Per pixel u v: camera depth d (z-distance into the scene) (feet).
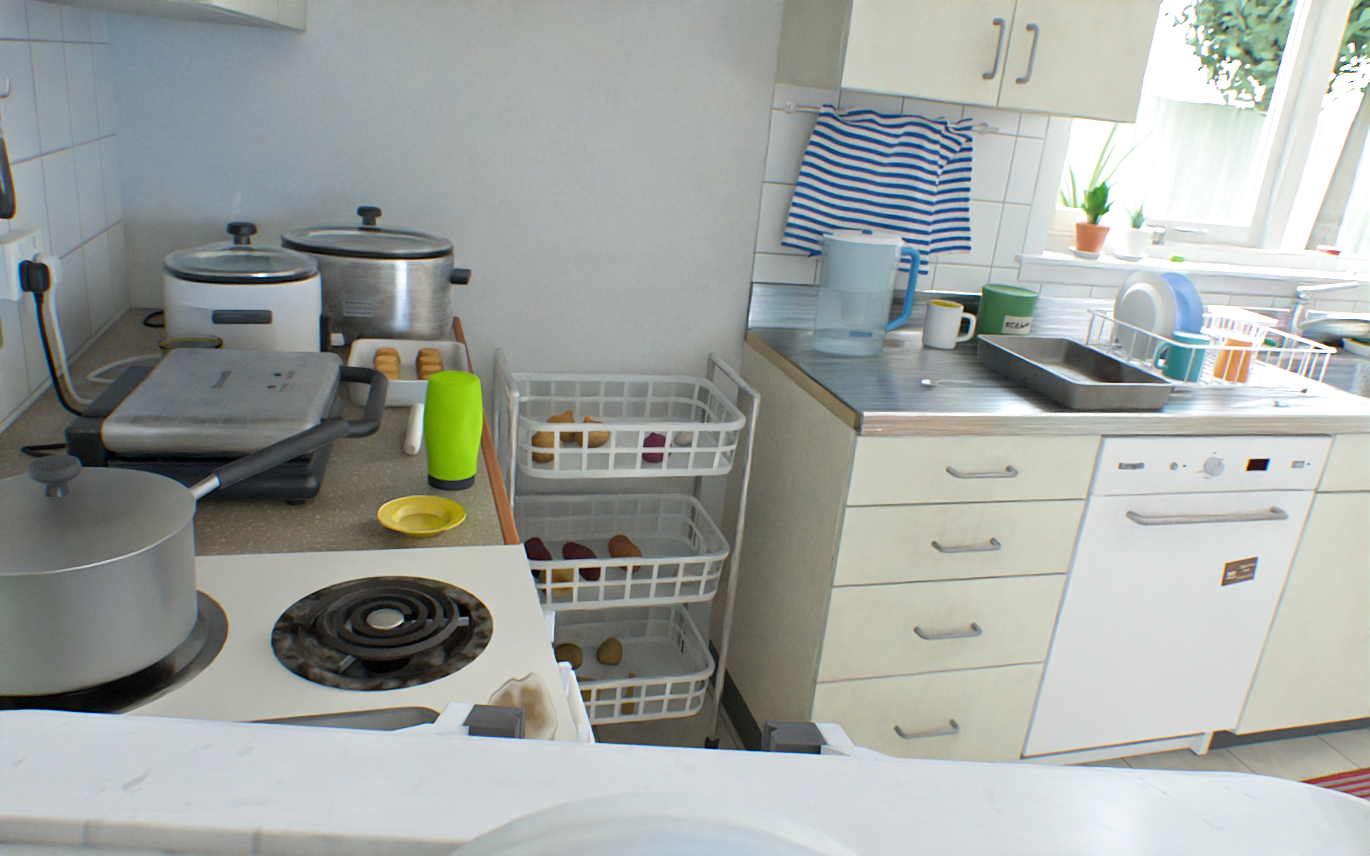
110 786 0.359
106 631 2.387
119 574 2.370
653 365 7.124
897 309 7.475
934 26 5.736
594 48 6.255
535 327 6.773
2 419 3.981
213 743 0.411
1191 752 7.746
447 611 2.963
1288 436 6.509
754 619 7.043
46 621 2.298
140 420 3.365
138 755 0.391
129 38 5.500
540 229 6.553
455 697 2.615
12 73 4.066
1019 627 6.379
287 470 3.551
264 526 3.451
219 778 0.375
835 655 6.007
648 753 0.440
